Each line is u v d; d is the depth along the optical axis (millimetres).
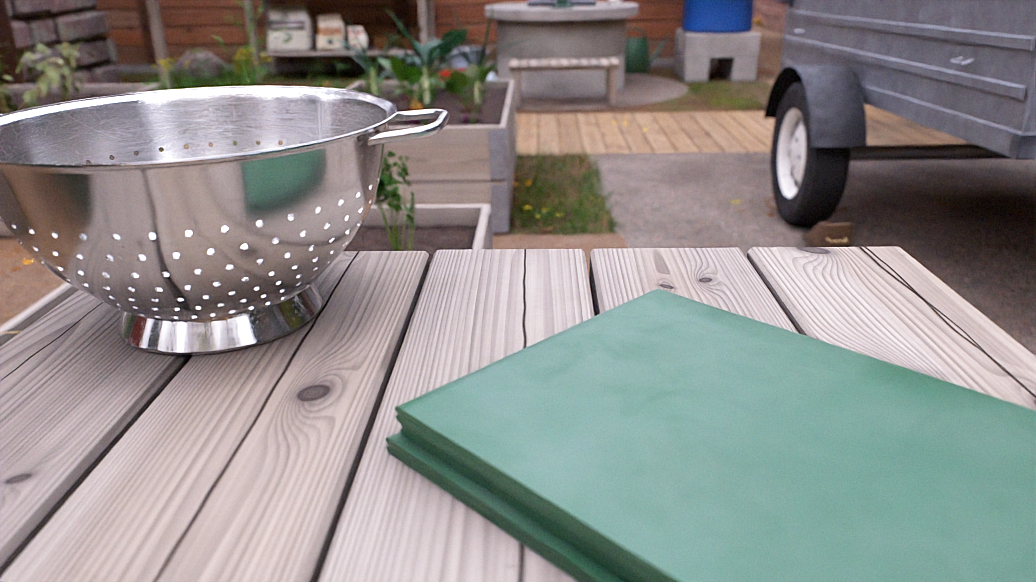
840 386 370
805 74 2891
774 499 297
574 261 597
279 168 398
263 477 355
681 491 302
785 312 525
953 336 471
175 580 297
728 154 4274
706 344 412
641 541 277
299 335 489
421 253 621
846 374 380
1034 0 1884
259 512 333
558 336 424
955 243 2925
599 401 362
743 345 410
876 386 369
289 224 418
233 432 389
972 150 3063
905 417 345
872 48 2793
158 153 568
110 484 352
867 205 3378
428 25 7327
